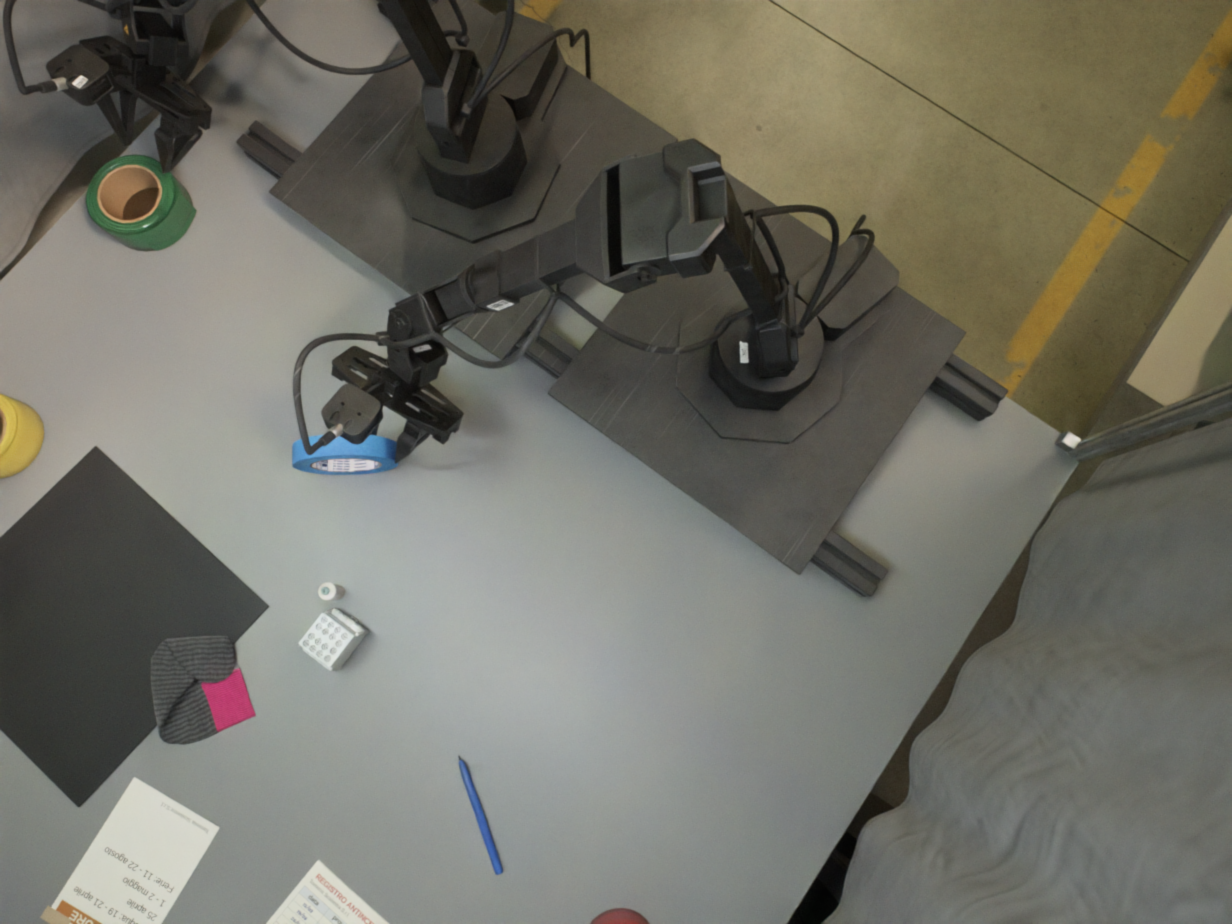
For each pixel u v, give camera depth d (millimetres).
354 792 996
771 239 782
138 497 1055
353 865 981
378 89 1121
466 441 1079
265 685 1018
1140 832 593
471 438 1080
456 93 933
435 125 936
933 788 936
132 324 1101
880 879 894
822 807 1003
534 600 1043
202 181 1141
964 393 1062
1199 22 2116
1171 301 1760
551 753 1009
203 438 1074
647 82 2057
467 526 1059
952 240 1993
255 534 1052
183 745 1003
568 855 987
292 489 1063
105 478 1059
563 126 1116
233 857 981
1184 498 813
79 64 892
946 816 890
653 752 1011
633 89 2053
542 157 1097
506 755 1007
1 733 1002
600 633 1036
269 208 1135
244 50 1180
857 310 1017
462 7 1147
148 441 1072
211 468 1067
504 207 1082
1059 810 689
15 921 964
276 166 1103
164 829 984
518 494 1068
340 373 936
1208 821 553
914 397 1053
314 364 1095
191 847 980
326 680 1020
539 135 1103
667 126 2036
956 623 1047
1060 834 676
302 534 1053
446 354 908
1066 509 1041
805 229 1094
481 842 988
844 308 1017
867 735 1019
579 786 1002
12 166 1060
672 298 1073
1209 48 2102
